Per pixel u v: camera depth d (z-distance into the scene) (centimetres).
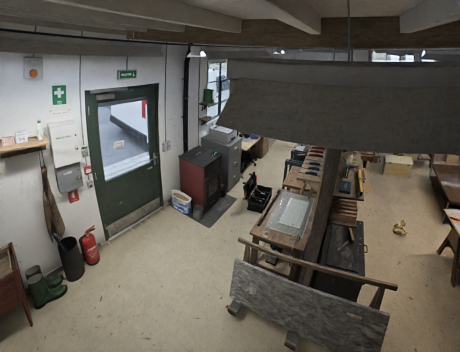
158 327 78.2
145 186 229.9
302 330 72.8
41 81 137.4
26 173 107.3
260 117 28.6
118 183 193.7
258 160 429.3
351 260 117.4
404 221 182.4
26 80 124.9
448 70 20.9
